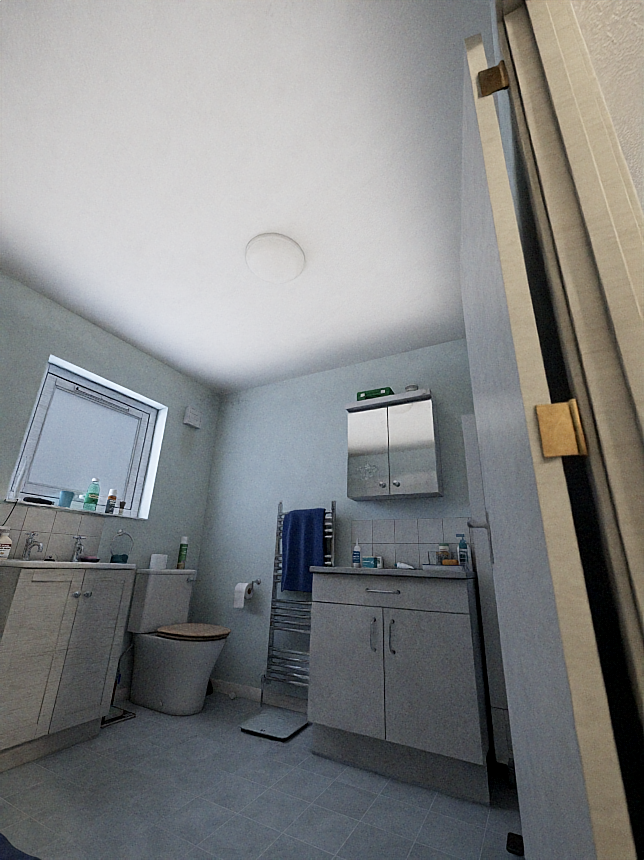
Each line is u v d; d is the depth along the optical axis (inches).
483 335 36.68
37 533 81.83
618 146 24.01
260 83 50.10
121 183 64.06
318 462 113.12
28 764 64.84
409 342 106.03
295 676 92.25
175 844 47.67
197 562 123.05
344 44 46.08
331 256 77.60
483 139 28.84
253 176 62.14
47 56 48.14
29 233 74.60
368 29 44.73
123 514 107.75
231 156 59.21
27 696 65.41
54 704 68.67
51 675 68.69
